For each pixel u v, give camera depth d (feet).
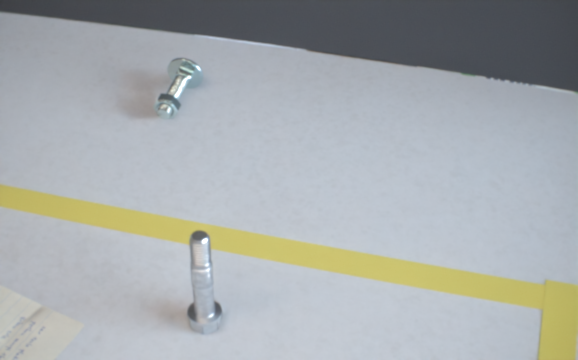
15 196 2.200
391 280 1.982
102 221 2.131
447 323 1.884
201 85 2.573
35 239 2.083
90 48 2.736
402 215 2.148
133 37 2.784
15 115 2.468
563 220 2.130
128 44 2.751
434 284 1.972
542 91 2.558
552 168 2.284
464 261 2.027
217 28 2.755
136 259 2.034
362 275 1.995
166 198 2.196
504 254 2.043
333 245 2.070
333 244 2.072
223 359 1.813
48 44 2.760
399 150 2.341
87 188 2.225
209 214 2.151
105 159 2.314
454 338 1.852
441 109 2.483
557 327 1.867
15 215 2.147
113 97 2.530
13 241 2.077
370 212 2.156
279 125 2.424
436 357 1.813
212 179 2.251
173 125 2.426
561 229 2.106
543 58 2.521
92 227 2.116
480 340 1.846
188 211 2.160
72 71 2.637
